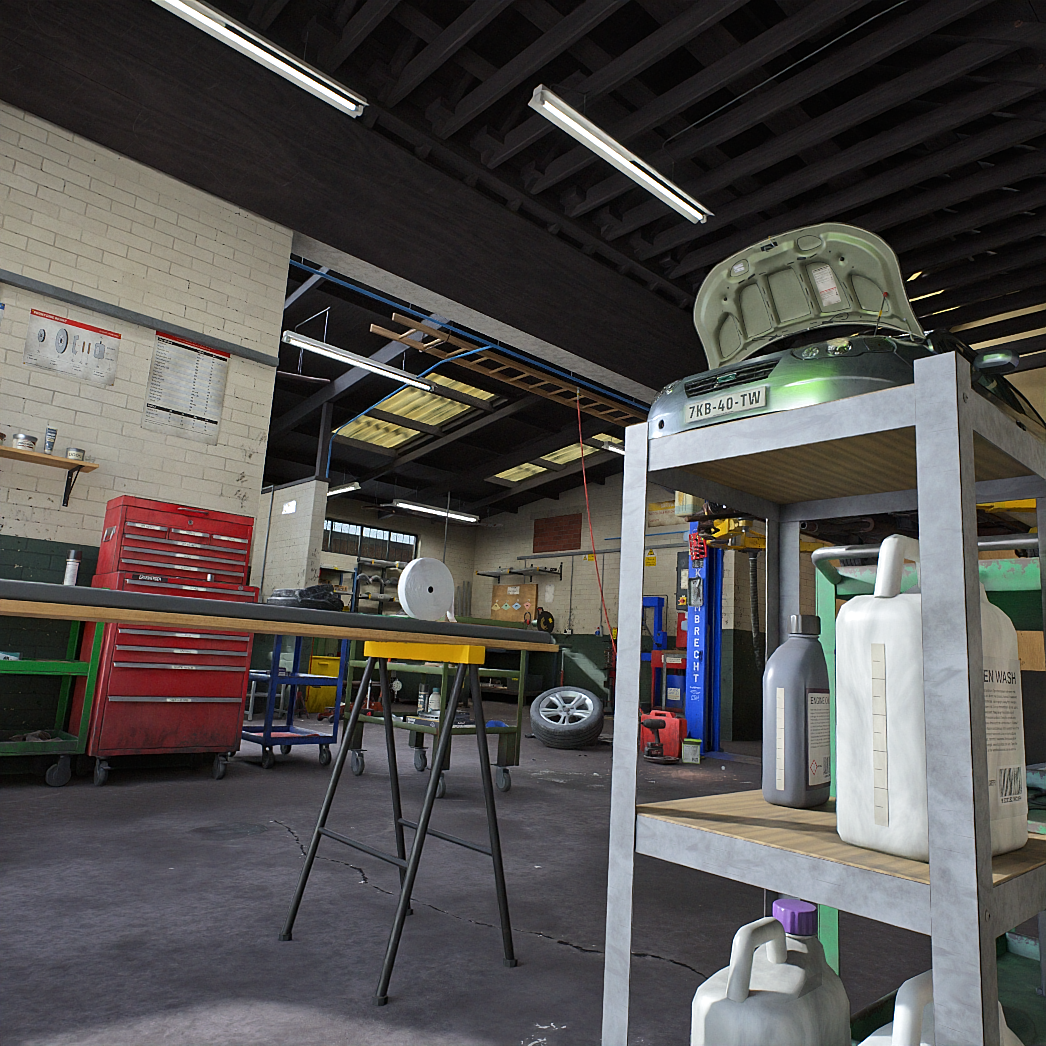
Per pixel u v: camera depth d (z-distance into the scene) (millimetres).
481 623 3934
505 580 13329
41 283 3883
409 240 5248
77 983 1515
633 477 914
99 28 3789
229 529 4105
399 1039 1372
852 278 4687
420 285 5542
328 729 6533
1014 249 5886
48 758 3675
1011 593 1063
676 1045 1412
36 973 1549
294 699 4992
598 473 11796
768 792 937
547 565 12623
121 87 4004
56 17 3702
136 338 4216
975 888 591
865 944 2014
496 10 3836
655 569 10982
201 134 4305
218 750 3813
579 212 5517
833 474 974
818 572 1240
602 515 11908
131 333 4200
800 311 5000
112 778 3704
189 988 1523
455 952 1790
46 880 2130
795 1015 802
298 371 8289
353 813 3241
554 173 5155
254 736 4353
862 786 727
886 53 3956
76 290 4035
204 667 3777
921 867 665
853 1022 1165
